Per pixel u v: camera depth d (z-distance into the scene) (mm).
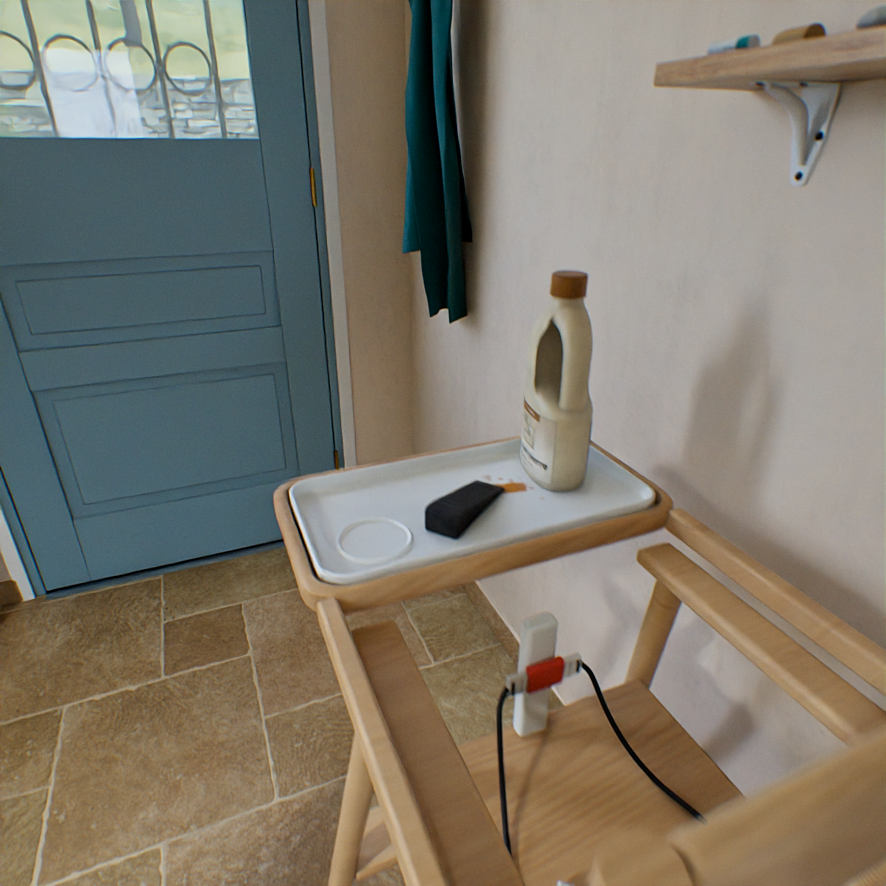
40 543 1651
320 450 1861
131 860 1079
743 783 843
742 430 741
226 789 1199
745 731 822
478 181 1259
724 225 714
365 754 422
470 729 1323
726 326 736
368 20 1435
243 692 1411
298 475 1883
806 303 636
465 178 1311
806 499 675
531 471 760
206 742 1293
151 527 1755
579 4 881
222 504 1810
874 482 602
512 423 1304
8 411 1487
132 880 1050
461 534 657
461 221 1333
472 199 1298
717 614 578
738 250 702
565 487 736
